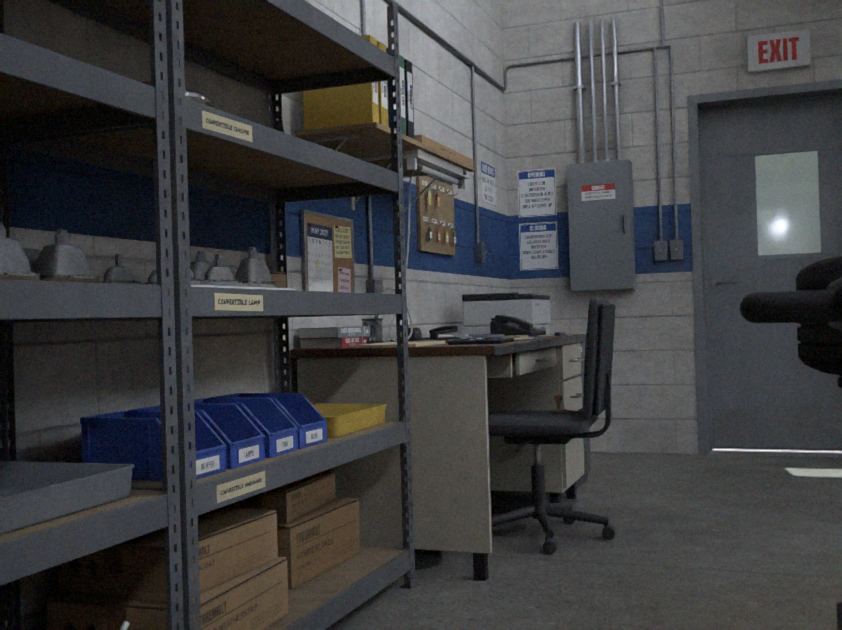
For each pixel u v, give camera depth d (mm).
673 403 5659
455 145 5069
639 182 5720
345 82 3084
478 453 3054
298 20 2409
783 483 4601
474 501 3060
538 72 5932
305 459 2367
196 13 2473
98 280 1770
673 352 5657
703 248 5726
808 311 640
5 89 1763
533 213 5947
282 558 2367
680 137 5634
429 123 4699
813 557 3223
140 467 2009
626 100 5744
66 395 2268
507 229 5988
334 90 3275
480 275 5421
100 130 1957
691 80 5610
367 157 3770
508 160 6004
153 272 2237
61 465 1872
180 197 1900
